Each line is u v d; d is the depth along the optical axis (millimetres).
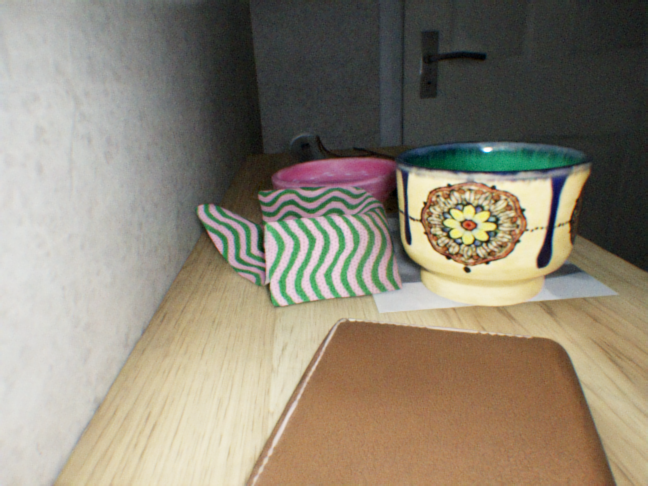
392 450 129
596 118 1206
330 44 1102
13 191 140
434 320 230
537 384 153
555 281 264
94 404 182
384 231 270
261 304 256
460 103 1170
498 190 204
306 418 143
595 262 287
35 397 144
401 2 1082
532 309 236
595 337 210
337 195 339
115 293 208
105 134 210
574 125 1208
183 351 216
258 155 759
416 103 1163
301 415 145
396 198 456
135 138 248
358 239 261
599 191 1278
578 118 1203
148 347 221
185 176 350
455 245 222
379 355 173
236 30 760
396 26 1087
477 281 230
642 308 232
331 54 1109
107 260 202
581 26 1137
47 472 148
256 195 498
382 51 1102
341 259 260
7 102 141
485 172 203
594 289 252
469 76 1150
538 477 119
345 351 177
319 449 131
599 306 236
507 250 215
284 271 253
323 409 147
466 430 135
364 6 1080
